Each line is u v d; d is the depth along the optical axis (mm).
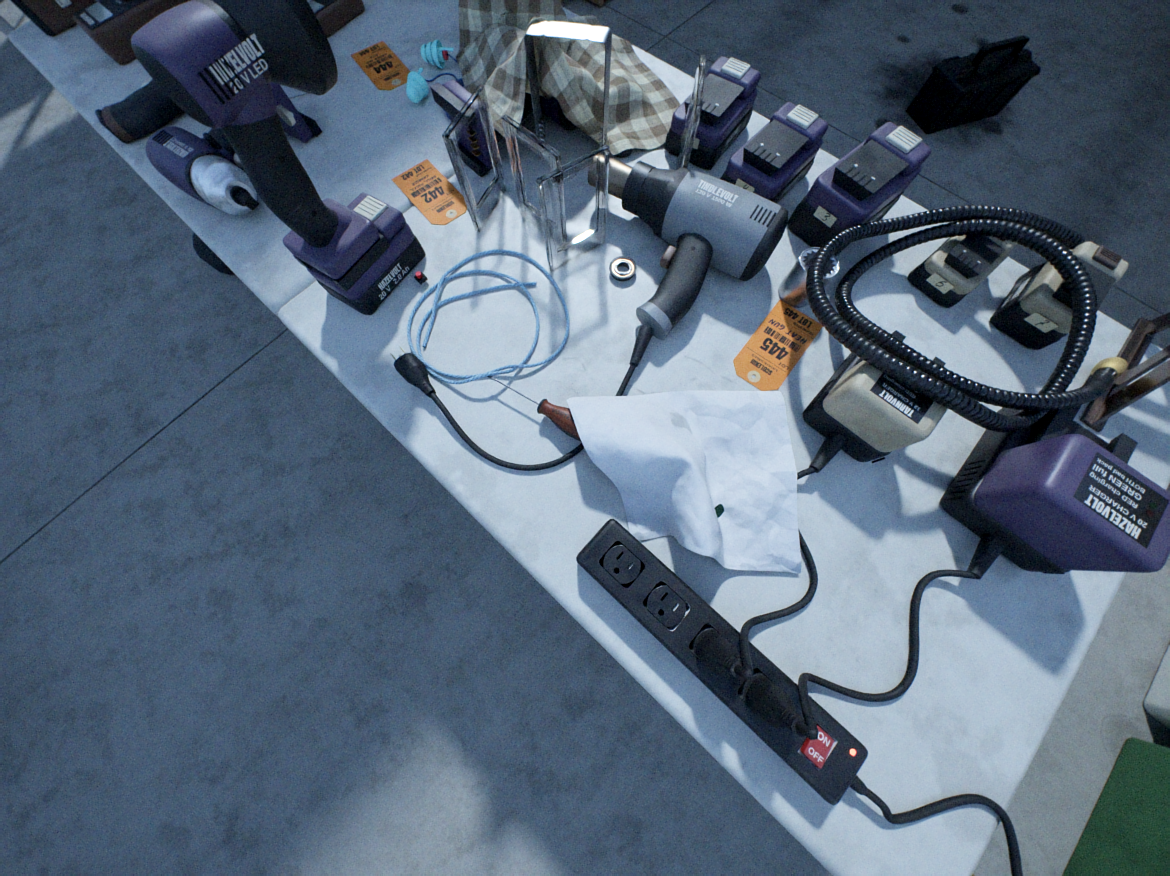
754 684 288
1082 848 848
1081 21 1692
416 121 524
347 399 1219
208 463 1167
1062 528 284
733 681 294
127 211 1469
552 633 1015
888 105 1549
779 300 430
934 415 305
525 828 896
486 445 389
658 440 328
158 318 1323
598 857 877
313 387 1233
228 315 1319
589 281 443
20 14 1878
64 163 1555
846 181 386
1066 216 1374
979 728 311
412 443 391
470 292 437
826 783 274
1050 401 314
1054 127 1502
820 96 1569
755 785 304
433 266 453
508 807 908
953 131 1502
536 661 997
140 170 512
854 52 1646
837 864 288
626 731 948
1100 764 904
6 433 1210
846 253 447
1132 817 819
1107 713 934
